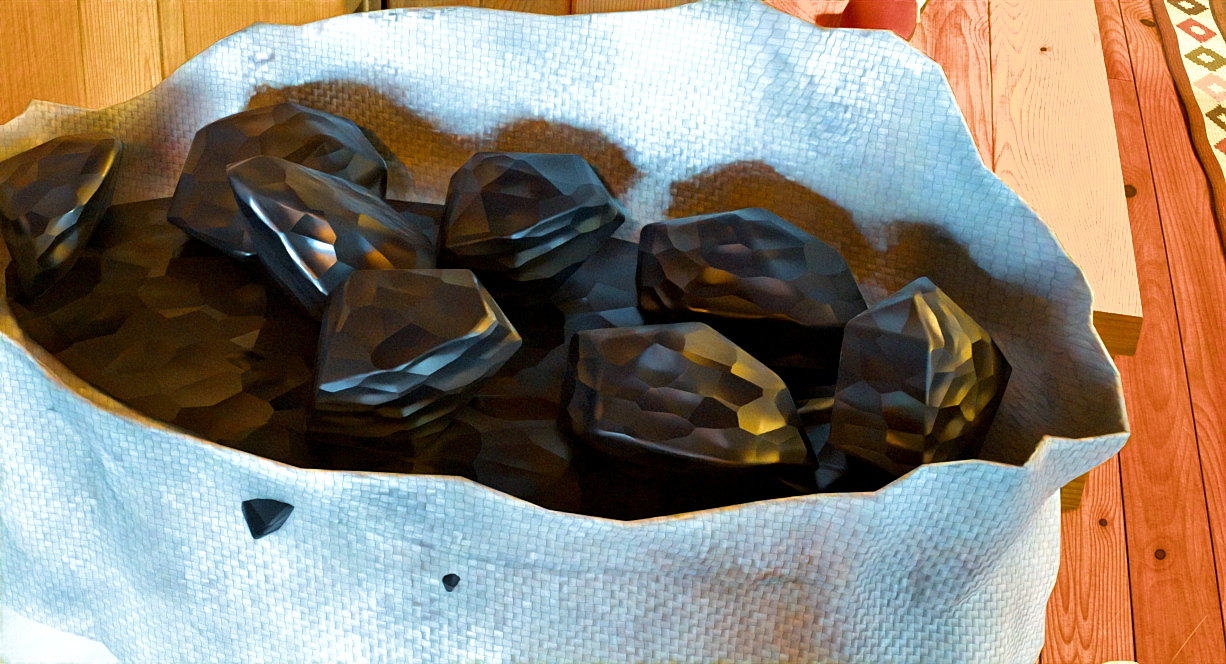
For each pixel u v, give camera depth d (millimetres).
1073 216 1754
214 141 686
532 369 623
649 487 572
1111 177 1828
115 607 631
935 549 535
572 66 678
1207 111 2502
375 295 578
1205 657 1566
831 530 524
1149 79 2598
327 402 565
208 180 676
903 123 644
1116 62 2642
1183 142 2430
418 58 714
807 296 622
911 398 563
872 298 677
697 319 621
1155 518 1733
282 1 1250
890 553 537
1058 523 605
